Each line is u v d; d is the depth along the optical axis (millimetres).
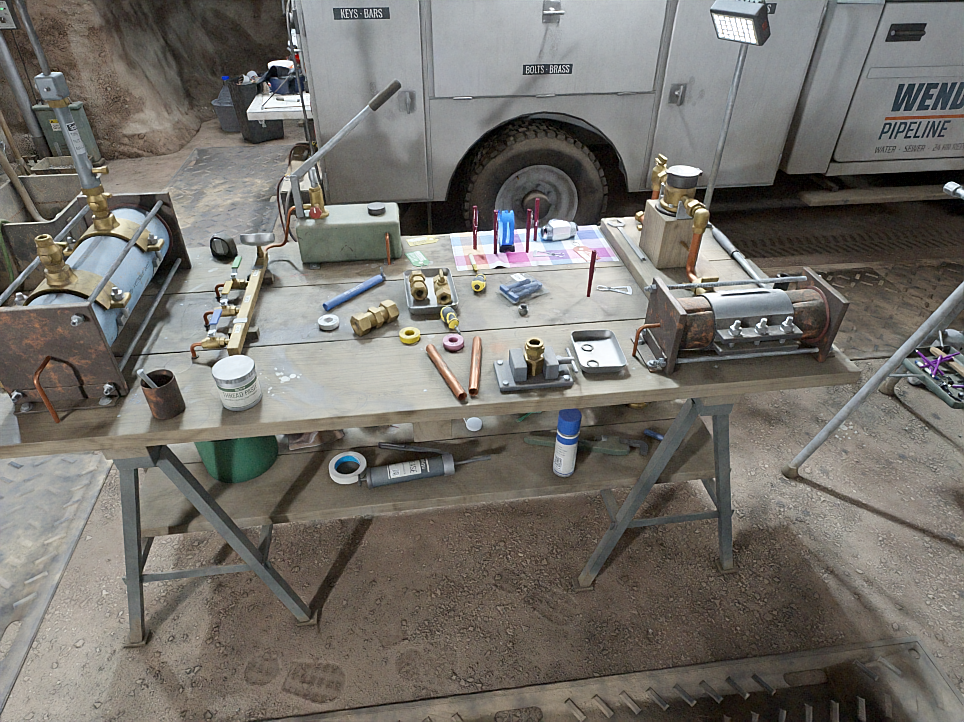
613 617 1864
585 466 1891
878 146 3401
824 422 2571
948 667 1750
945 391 2089
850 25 2993
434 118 2974
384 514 2169
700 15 2842
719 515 1824
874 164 3476
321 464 1890
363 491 1805
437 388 1382
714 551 2057
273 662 1747
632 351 1501
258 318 1606
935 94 3266
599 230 2050
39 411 1305
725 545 1902
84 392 1328
